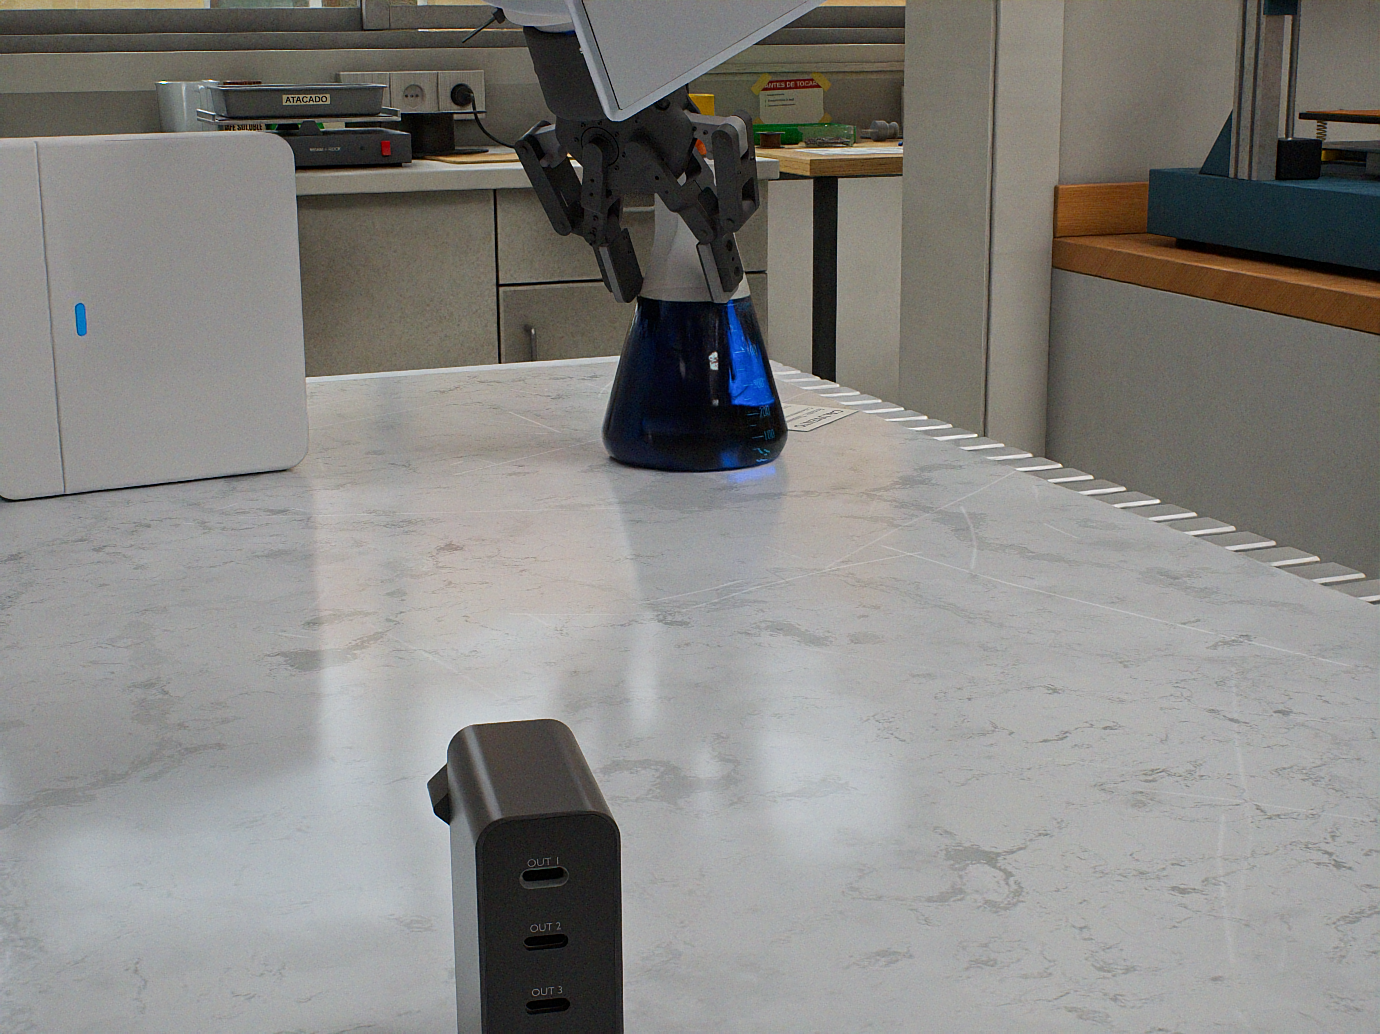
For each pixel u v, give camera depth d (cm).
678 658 77.5
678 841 60.0
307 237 292.8
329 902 55.9
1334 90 202.9
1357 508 155.3
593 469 110.9
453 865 45.0
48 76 327.3
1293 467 162.3
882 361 393.2
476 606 84.6
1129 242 188.9
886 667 76.2
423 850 59.4
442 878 57.5
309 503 103.3
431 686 74.3
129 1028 48.8
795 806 62.6
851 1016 49.3
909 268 208.1
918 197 204.7
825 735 68.9
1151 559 91.4
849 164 316.2
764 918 54.8
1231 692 73.1
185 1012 49.6
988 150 190.5
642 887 56.8
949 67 196.0
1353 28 202.1
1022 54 188.7
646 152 103.5
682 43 54.9
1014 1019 49.0
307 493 105.6
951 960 52.2
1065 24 190.5
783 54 371.7
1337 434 156.8
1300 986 50.6
